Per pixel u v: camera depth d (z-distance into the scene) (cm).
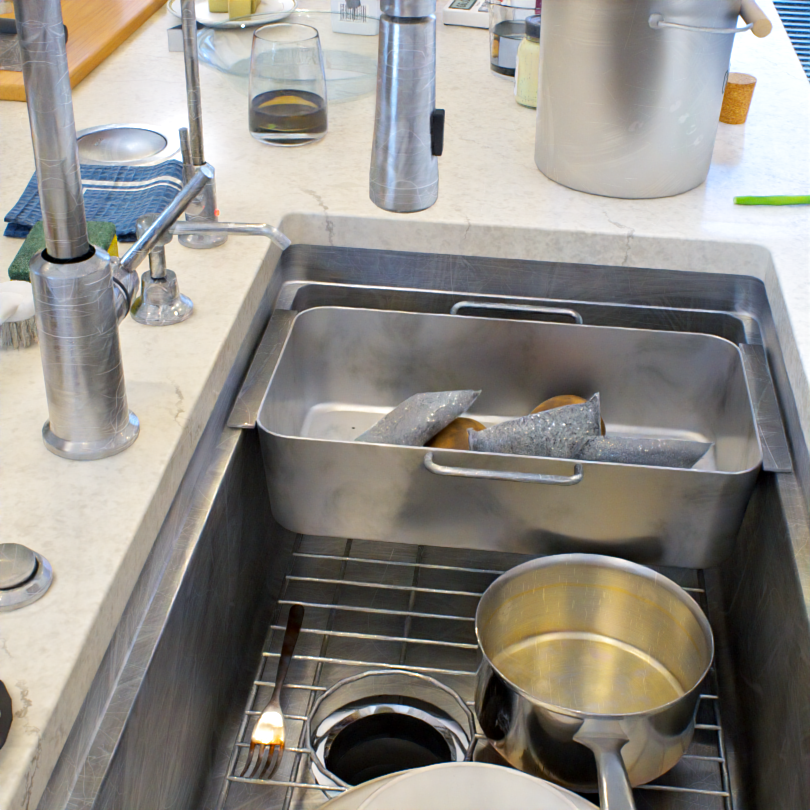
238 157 125.8
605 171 118.1
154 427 85.9
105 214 111.6
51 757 65.0
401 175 71.1
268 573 113.1
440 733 100.1
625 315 117.6
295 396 113.3
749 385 105.3
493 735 92.8
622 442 96.7
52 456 82.8
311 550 117.6
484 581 114.6
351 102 139.6
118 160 124.0
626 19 110.3
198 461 92.5
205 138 129.8
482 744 98.7
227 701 100.1
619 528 99.1
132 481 80.8
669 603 97.9
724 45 114.5
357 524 102.0
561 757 89.0
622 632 102.5
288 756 97.2
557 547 101.0
